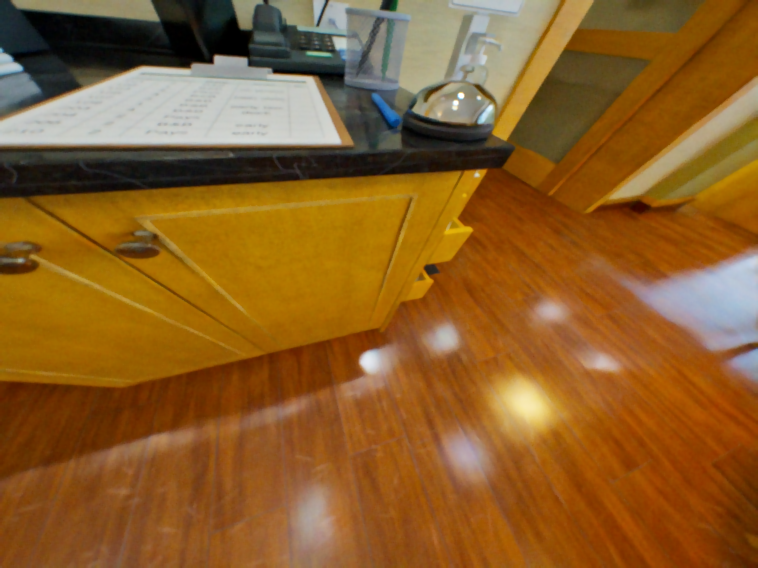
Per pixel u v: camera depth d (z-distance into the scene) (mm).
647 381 864
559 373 859
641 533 589
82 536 518
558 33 643
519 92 762
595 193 1579
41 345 353
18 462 591
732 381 890
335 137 188
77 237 213
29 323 301
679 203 1773
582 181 1636
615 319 1052
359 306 582
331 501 586
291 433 675
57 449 613
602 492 638
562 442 711
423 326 952
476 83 201
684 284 1251
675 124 1197
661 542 581
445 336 928
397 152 192
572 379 848
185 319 402
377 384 785
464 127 209
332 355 841
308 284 410
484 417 741
